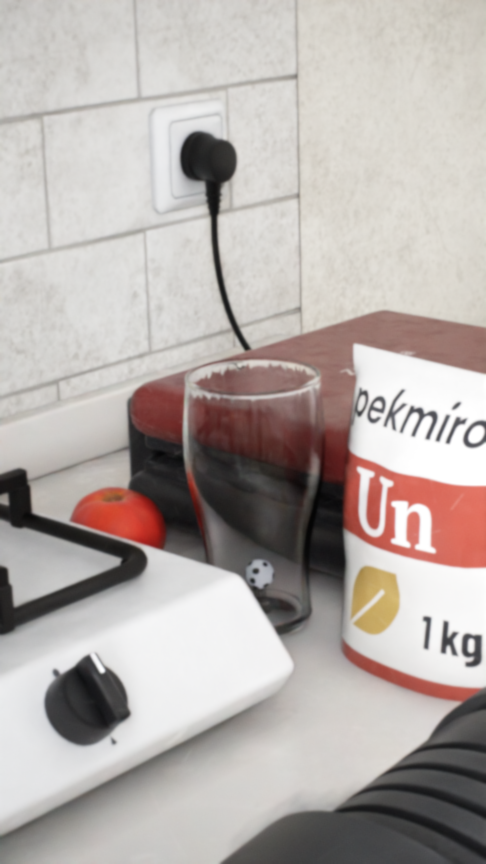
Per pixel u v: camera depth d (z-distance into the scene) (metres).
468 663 1.005
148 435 1.247
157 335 1.496
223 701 0.949
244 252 1.558
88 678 0.874
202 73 1.479
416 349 1.310
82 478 1.392
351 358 1.290
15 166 1.349
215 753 0.960
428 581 1.003
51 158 1.374
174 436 1.223
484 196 1.811
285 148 1.573
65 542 1.051
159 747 0.925
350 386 1.222
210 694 0.945
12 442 1.365
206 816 0.897
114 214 1.434
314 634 1.104
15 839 0.880
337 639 1.096
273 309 1.601
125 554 1.000
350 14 1.605
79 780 0.877
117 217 1.437
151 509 1.176
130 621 0.942
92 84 1.391
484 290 1.843
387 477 1.005
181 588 0.981
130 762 0.910
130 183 1.441
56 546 1.045
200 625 0.965
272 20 1.530
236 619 0.981
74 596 0.945
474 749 0.279
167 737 0.922
